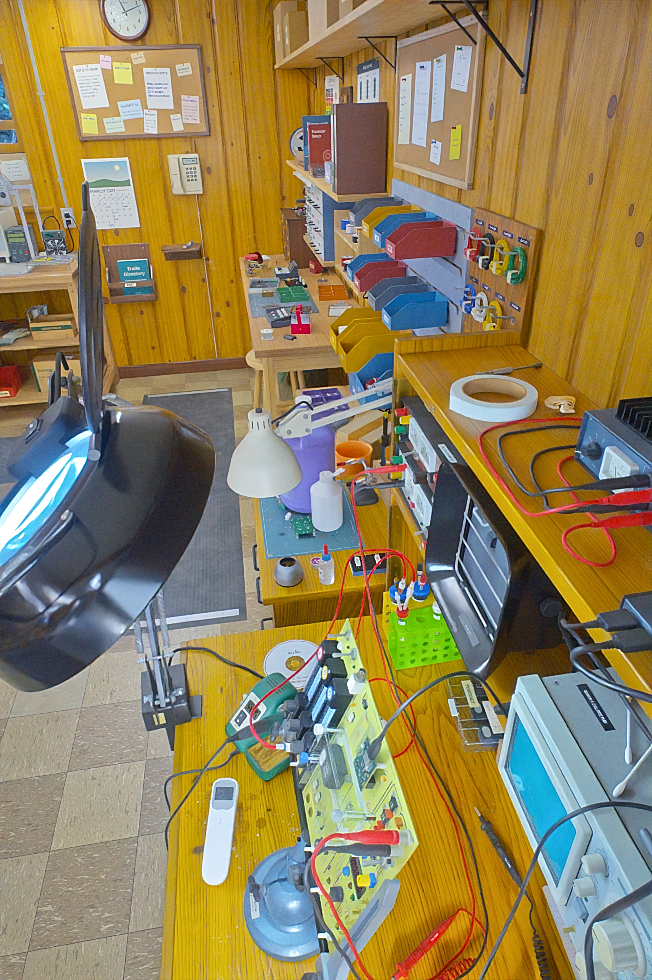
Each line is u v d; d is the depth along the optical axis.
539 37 1.155
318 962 0.629
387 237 1.696
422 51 1.759
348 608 1.419
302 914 0.758
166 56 3.522
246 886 0.817
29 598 0.371
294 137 3.587
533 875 0.834
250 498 3.048
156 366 4.450
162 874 1.562
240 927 0.792
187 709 1.030
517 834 0.881
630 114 0.925
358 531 1.026
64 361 0.598
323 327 2.778
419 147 1.873
